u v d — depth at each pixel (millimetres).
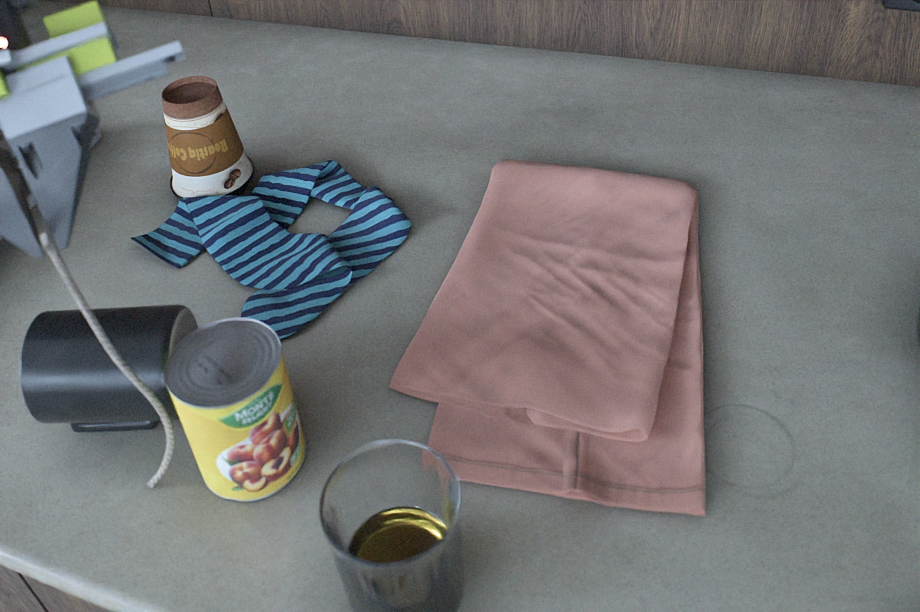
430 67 1078
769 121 937
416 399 659
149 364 577
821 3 959
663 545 550
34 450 635
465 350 683
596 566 542
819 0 958
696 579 529
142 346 581
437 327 705
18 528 579
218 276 785
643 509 568
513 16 1086
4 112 438
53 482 611
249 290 767
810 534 547
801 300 719
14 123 439
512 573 541
